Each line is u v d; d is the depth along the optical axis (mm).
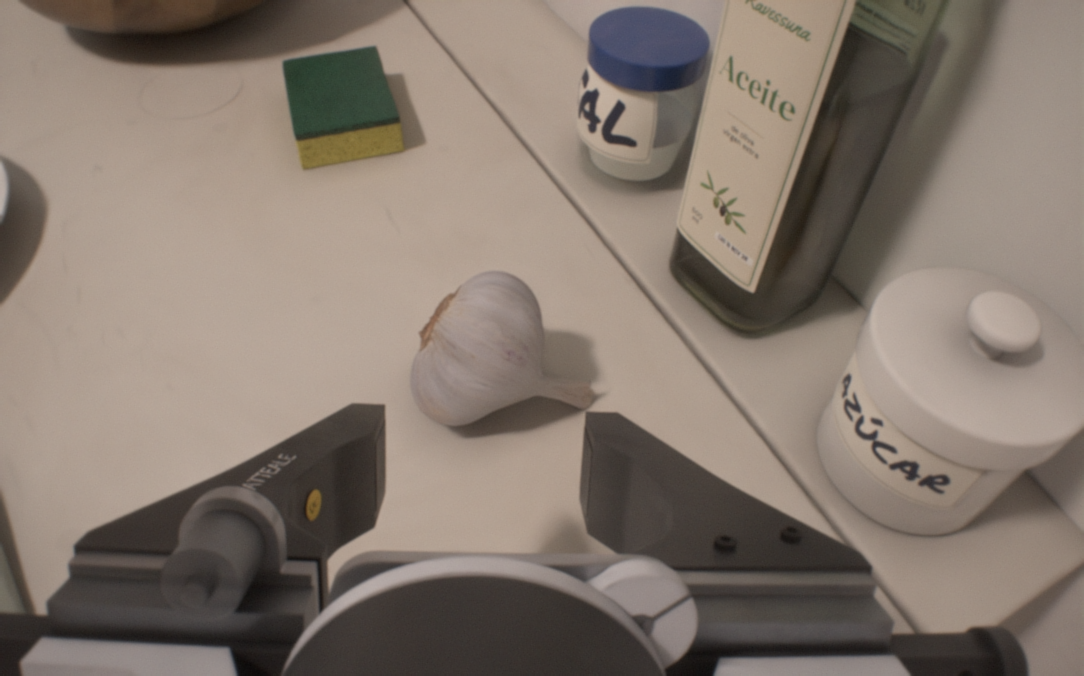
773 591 125
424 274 365
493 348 272
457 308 282
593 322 349
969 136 278
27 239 375
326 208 394
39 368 324
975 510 270
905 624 264
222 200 396
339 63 439
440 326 282
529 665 78
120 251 371
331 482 168
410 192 403
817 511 292
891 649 120
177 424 308
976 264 296
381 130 410
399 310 350
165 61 483
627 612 102
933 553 281
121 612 111
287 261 369
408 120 444
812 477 301
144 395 317
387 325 345
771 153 273
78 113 445
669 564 128
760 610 120
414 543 279
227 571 105
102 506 284
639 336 345
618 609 100
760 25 251
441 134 436
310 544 128
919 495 262
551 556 106
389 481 295
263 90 462
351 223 387
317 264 368
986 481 250
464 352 274
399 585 94
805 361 338
